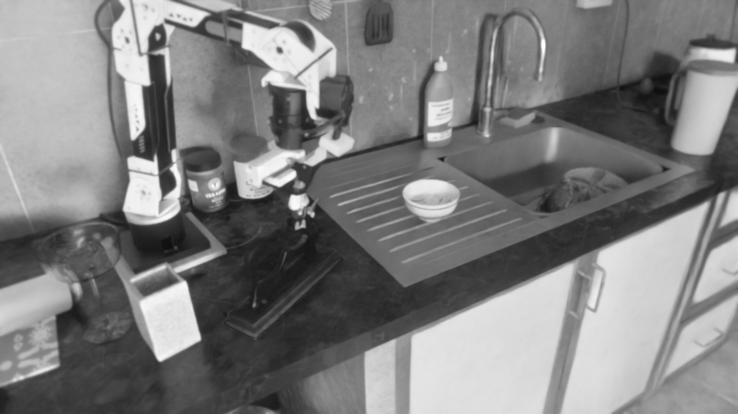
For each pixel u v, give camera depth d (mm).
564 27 1594
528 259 945
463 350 997
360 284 894
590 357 1301
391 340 830
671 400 1651
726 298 1617
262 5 1112
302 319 820
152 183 887
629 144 1391
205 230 1039
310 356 752
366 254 972
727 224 1383
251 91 1179
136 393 699
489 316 993
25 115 975
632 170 1339
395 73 1354
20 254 1000
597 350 1305
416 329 851
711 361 1788
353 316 824
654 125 1507
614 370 1415
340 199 1155
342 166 1306
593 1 1559
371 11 1217
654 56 1887
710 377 1727
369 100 1348
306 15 1169
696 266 1396
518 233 1016
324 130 850
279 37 686
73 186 1071
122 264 943
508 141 1441
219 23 703
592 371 1343
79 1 943
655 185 1177
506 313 1019
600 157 1414
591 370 1337
